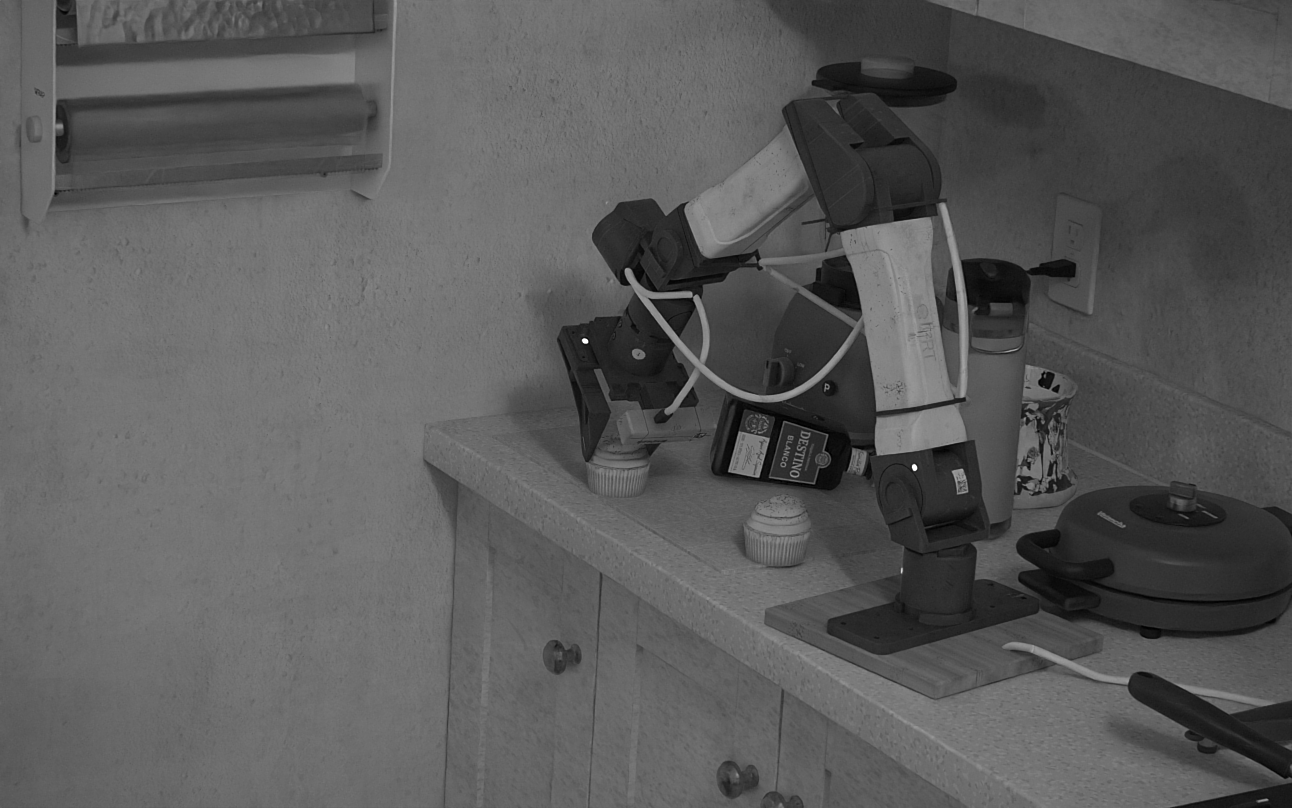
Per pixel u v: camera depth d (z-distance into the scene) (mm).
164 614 3231
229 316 3178
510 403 3369
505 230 3310
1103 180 3322
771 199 2856
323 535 3299
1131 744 2599
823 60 3451
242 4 3007
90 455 3143
